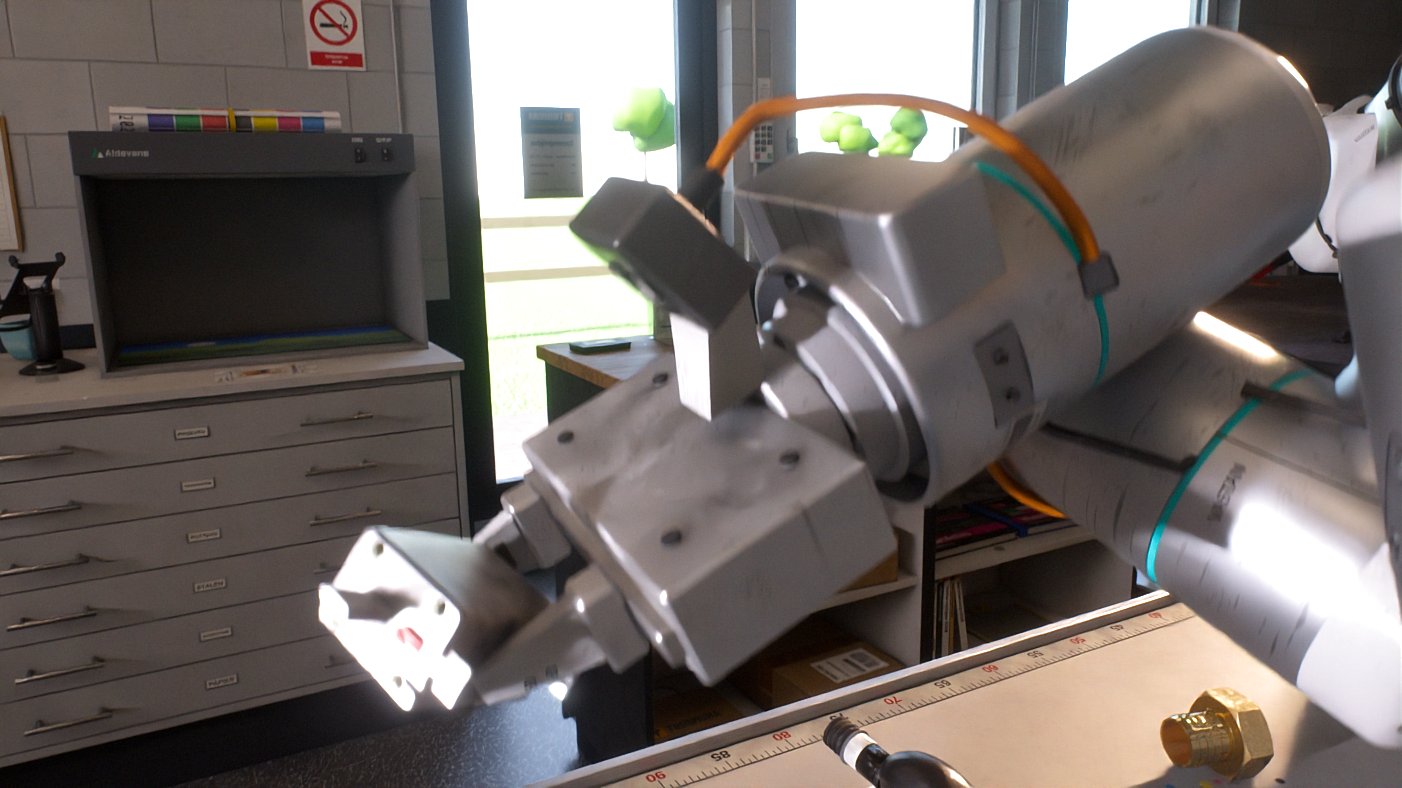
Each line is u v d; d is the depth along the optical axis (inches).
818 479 10.38
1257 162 12.90
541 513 12.89
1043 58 157.07
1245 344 14.63
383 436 88.41
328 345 95.98
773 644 91.29
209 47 102.65
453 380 90.63
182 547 82.07
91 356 95.62
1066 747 27.16
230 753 88.08
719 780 25.93
